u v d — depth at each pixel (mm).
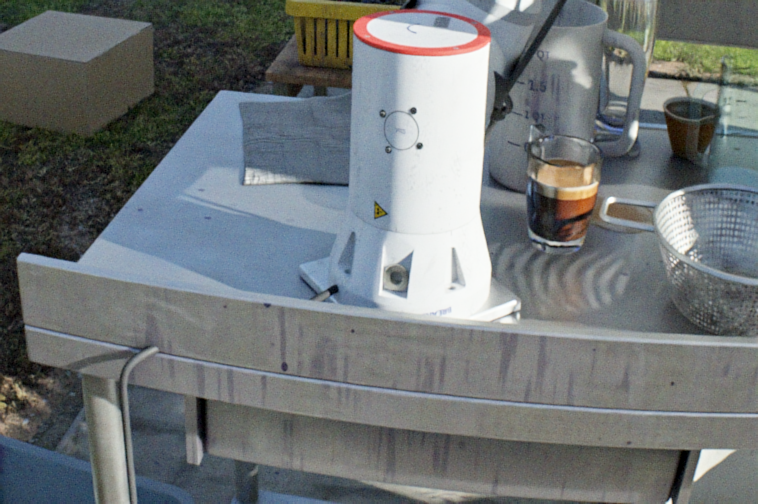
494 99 877
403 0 3346
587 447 812
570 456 819
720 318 785
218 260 955
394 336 749
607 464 812
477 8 895
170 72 4235
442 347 742
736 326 780
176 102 3915
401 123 798
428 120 793
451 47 788
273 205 1066
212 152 1193
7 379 2219
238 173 1140
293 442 882
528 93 1054
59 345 831
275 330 773
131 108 3860
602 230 1003
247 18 5003
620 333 711
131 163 3365
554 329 722
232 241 991
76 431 2064
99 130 3628
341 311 756
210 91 4053
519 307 864
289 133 1247
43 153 3440
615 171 1138
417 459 855
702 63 4417
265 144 1214
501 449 833
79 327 820
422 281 819
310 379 779
